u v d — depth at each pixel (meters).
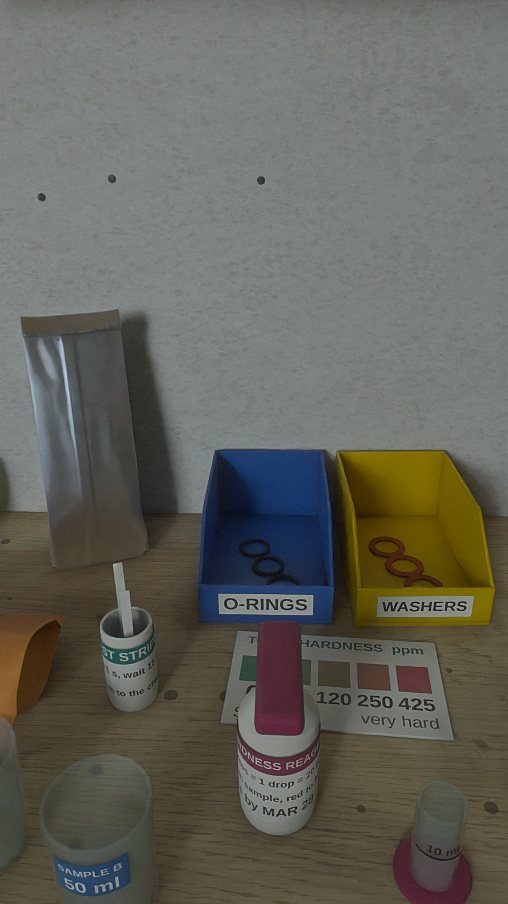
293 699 0.297
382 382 0.624
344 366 0.618
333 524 0.665
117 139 0.544
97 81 0.527
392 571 0.582
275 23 0.507
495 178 0.547
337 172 0.549
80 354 0.558
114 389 0.569
